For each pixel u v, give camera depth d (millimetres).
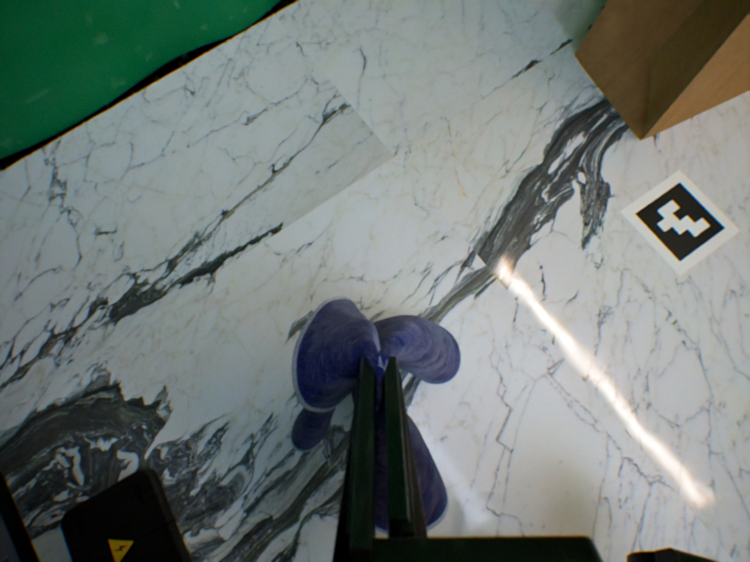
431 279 393
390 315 385
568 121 435
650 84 404
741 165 415
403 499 107
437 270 396
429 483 222
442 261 398
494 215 409
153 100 458
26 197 431
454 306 386
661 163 419
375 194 419
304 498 346
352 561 131
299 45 472
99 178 434
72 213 424
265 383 372
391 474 115
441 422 359
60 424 368
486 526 336
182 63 809
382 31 474
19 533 1111
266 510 345
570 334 376
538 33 467
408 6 483
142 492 341
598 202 409
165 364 380
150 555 329
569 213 407
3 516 1124
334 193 421
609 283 387
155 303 396
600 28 414
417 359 243
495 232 404
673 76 370
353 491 111
